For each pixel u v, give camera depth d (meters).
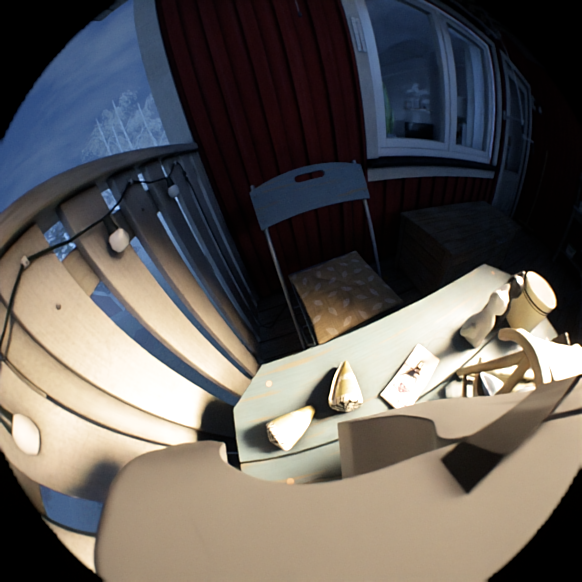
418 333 0.254
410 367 0.216
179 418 0.259
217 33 0.271
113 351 0.172
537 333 0.151
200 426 0.307
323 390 0.238
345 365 0.238
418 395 0.186
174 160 0.451
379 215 1.157
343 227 1.162
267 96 0.566
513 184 1.050
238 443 0.205
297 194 0.581
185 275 0.448
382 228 1.235
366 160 0.864
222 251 0.826
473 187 1.043
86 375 0.115
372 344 0.266
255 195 0.557
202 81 0.445
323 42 0.384
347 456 0.067
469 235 0.750
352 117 0.700
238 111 0.588
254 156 0.760
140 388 0.201
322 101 0.630
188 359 0.365
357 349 0.267
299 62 0.461
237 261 1.067
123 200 0.231
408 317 0.278
